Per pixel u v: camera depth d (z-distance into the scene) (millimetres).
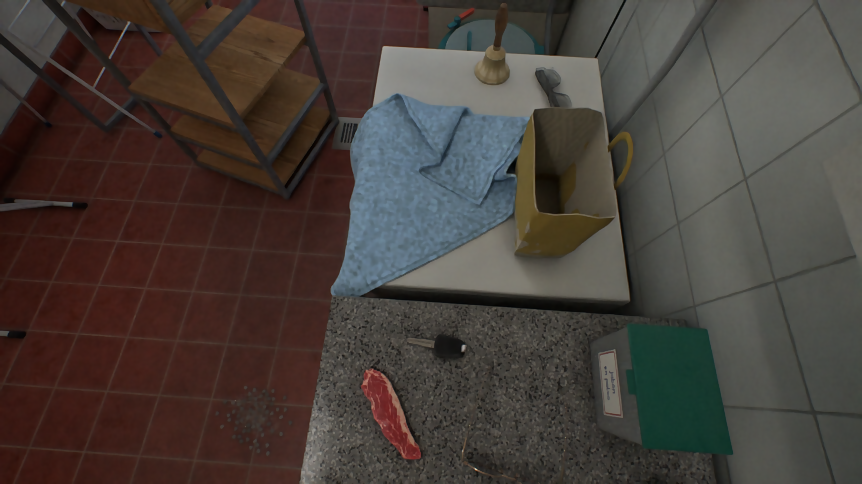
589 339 583
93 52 1144
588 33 1149
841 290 380
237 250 1579
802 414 411
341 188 1699
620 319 596
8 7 1675
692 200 617
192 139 1462
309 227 1623
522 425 536
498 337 583
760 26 502
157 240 1593
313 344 1435
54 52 1870
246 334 1447
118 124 1824
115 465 1276
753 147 501
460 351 565
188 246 1584
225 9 1453
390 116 791
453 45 1245
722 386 527
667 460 521
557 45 1473
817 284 404
